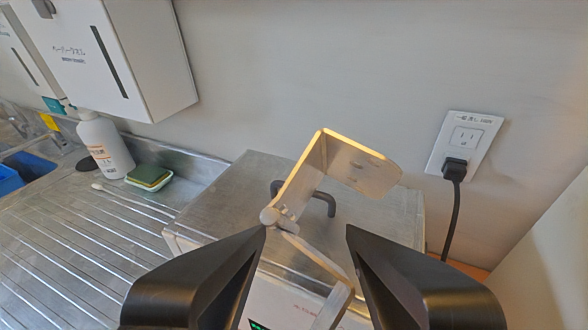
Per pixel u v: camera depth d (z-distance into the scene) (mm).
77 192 724
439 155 398
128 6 383
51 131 842
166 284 69
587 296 228
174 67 484
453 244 504
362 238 110
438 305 62
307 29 384
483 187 411
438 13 308
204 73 520
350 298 113
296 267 247
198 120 613
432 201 467
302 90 447
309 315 254
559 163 346
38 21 431
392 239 270
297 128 501
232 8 414
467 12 297
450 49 324
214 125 599
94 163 826
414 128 402
